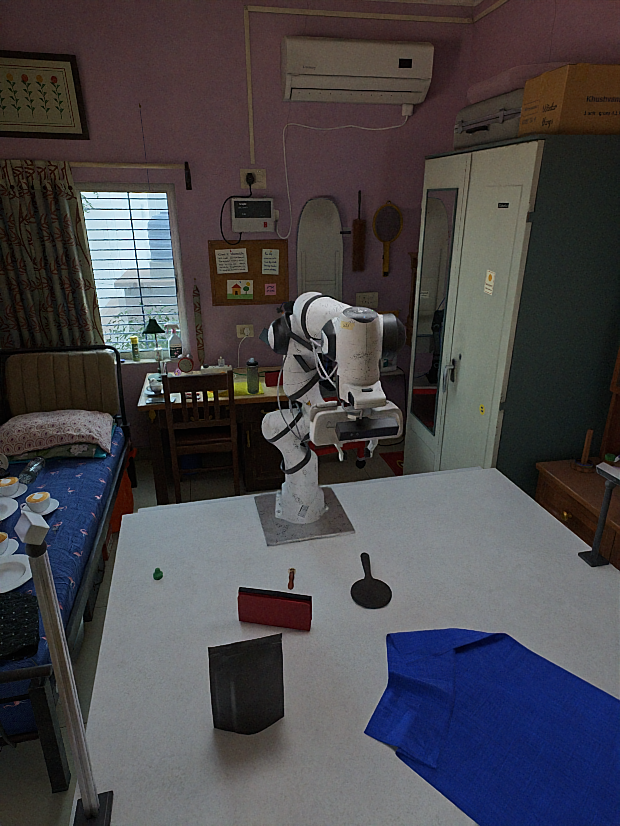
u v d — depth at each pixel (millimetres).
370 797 990
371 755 1061
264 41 3091
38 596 772
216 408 3043
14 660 1628
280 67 3151
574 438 2301
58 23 2889
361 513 1859
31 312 3244
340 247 3543
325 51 2985
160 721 1130
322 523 1781
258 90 3172
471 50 3305
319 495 1800
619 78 1830
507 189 1999
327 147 3354
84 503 2458
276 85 3180
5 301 3205
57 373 3190
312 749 1072
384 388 4044
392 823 950
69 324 3397
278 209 3431
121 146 3141
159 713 1147
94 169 3158
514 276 1997
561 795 995
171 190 3351
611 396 2257
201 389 2965
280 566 1593
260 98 3188
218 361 3575
